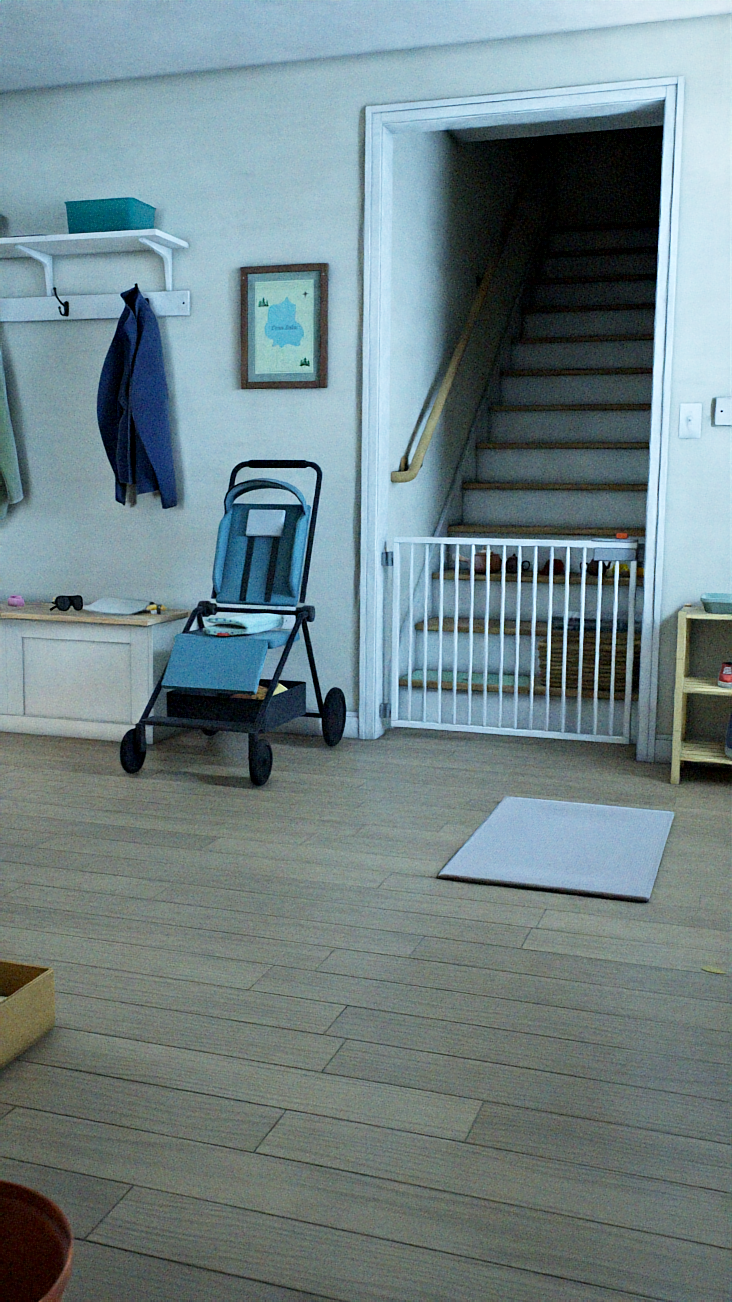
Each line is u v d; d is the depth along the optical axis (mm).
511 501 5570
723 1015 2187
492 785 3855
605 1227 1557
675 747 3881
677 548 4105
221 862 3038
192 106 4470
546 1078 1945
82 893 2798
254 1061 1991
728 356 3981
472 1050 2039
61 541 4868
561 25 3966
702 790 3822
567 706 4573
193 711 4016
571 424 5940
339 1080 1931
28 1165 1684
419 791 3768
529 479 5785
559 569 5146
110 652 4435
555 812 3510
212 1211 1582
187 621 4235
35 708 4567
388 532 4626
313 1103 1858
